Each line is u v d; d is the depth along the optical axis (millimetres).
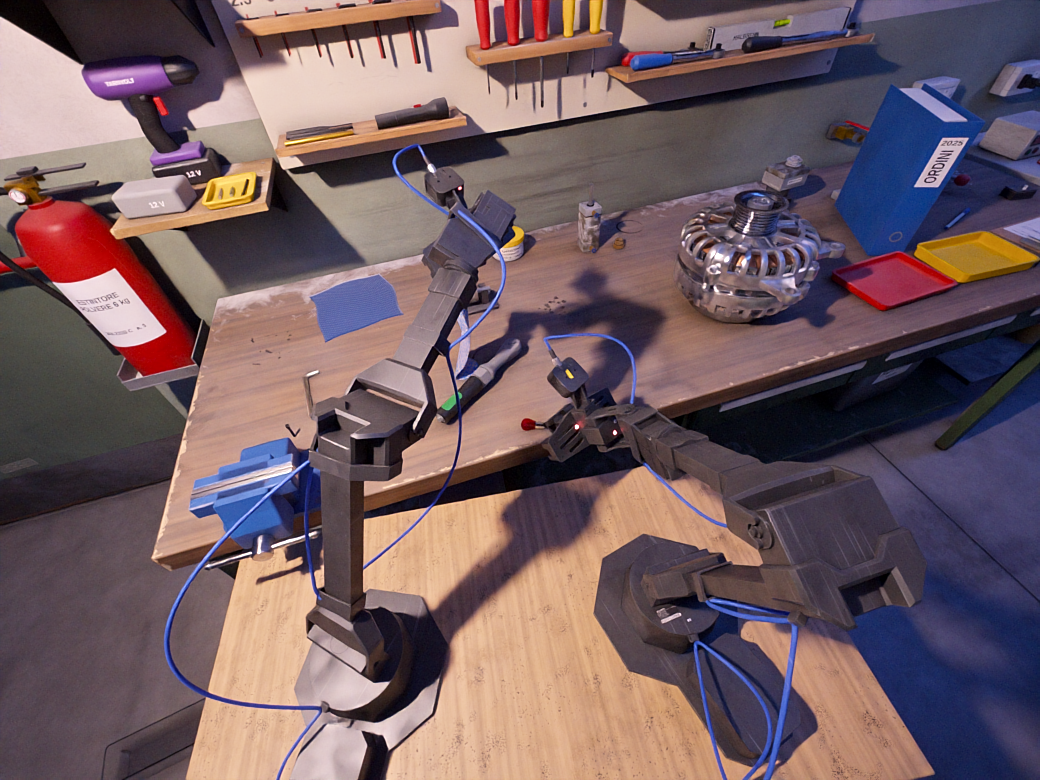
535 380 935
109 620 1527
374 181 1140
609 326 1037
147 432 1704
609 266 1206
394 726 598
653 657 633
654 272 1173
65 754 1281
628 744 576
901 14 1254
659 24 1062
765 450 1588
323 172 1091
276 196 1045
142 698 1363
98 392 1533
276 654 674
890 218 1088
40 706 1366
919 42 1329
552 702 612
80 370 1461
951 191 1364
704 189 1457
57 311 1319
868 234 1166
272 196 1009
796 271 866
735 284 894
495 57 936
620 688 618
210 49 883
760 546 324
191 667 1413
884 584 312
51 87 853
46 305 1299
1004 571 1451
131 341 1062
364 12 853
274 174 1005
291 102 954
